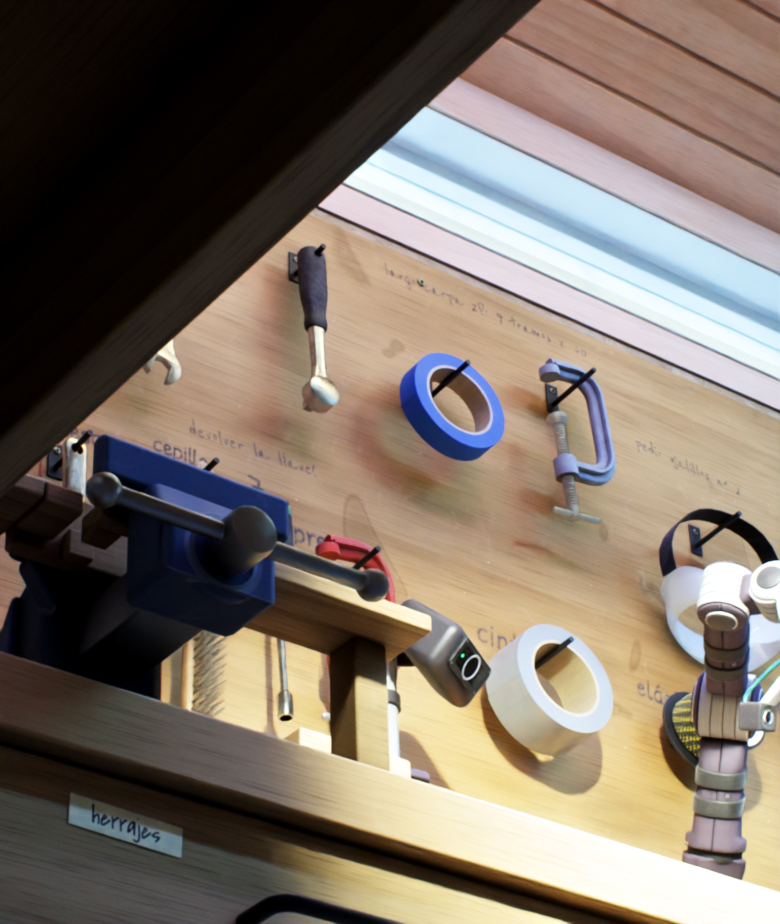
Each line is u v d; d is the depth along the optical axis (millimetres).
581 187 2983
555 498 2644
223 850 1393
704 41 2944
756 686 2252
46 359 894
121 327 855
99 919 1322
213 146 836
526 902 1513
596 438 2665
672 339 2929
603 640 2585
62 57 875
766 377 3007
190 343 2425
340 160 787
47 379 888
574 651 2436
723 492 2824
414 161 2917
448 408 2608
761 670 2717
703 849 2267
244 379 2446
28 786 1335
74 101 894
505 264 2805
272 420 2443
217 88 848
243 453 2399
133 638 1405
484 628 2486
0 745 1336
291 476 2423
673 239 3069
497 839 1506
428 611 2183
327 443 2475
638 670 2596
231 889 1384
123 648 1414
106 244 883
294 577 1478
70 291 896
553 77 2940
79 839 1338
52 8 855
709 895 1594
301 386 2490
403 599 2437
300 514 2406
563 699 2460
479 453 2532
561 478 2610
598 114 2989
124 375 877
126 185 885
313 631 1521
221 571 1352
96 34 866
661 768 2547
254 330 2487
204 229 822
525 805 2406
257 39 834
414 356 2614
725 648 2189
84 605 1445
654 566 2690
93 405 891
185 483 1408
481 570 2523
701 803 2265
